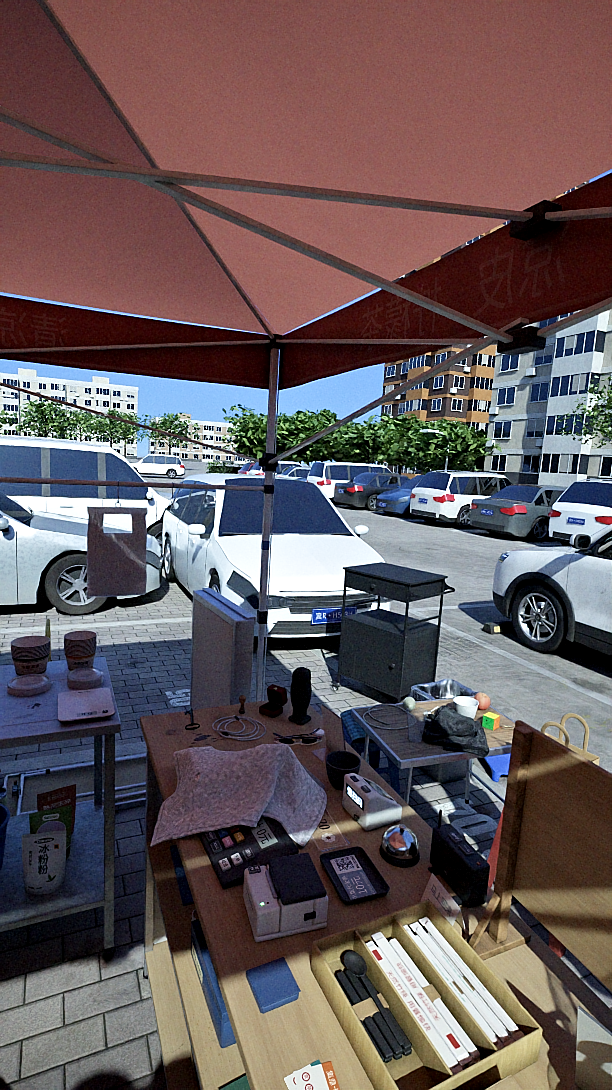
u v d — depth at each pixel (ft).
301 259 5.461
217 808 4.040
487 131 3.162
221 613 6.576
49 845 6.158
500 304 4.051
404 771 10.318
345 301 6.135
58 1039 5.293
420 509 55.898
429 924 3.121
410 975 2.795
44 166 2.462
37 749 10.349
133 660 15.054
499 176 3.497
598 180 3.319
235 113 3.787
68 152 4.830
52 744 10.553
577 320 3.343
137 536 7.541
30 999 5.661
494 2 2.464
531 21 2.482
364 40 2.910
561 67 2.650
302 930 3.130
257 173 4.346
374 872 3.612
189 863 3.633
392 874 3.639
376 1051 2.369
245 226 2.915
